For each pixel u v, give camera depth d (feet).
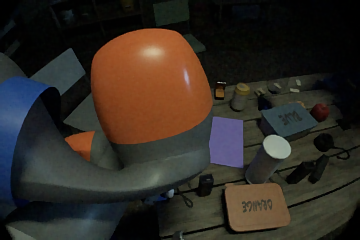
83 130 3.935
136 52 0.434
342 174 1.854
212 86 6.843
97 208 0.656
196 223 1.699
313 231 1.524
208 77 7.231
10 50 8.480
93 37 10.534
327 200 1.695
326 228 1.515
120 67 0.438
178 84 0.458
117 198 0.476
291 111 2.216
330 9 13.116
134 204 4.193
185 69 0.464
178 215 1.760
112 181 0.469
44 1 8.298
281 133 2.009
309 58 7.857
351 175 1.824
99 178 0.459
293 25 10.483
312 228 1.544
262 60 7.846
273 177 1.936
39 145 0.376
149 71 0.436
